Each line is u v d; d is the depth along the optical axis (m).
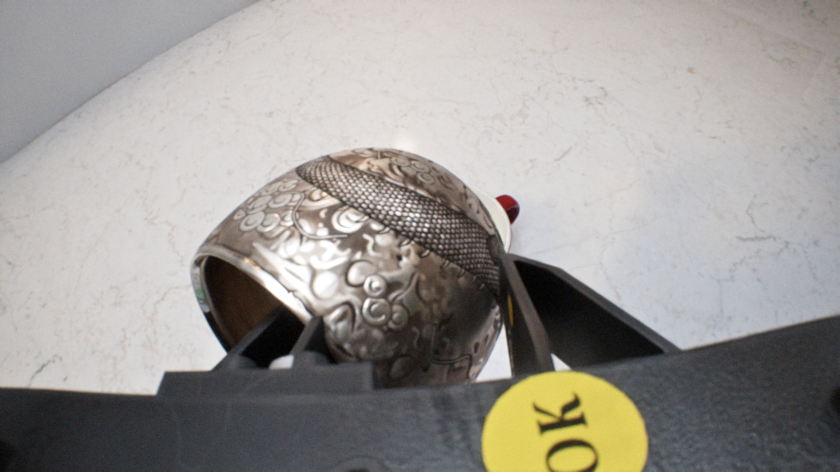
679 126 0.485
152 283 0.421
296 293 0.082
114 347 0.380
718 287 0.359
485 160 0.475
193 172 0.514
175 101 0.618
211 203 0.479
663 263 0.380
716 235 0.390
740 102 0.507
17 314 0.414
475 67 0.581
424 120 0.523
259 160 0.512
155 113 0.607
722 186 0.425
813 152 0.444
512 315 0.083
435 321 0.091
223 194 0.485
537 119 0.508
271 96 0.588
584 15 0.656
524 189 0.446
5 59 0.537
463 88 0.555
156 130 0.579
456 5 0.699
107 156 0.562
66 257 0.456
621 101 0.518
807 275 0.350
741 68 0.554
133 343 0.381
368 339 0.083
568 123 0.500
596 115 0.505
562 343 0.095
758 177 0.428
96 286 0.426
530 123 0.505
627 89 0.532
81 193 0.522
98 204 0.503
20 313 0.414
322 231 0.089
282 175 0.111
